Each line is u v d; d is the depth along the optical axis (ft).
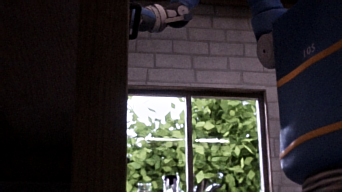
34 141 6.528
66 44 3.516
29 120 5.920
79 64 2.376
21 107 4.432
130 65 15.894
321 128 4.929
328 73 5.133
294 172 5.180
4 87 4.086
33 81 4.000
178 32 16.419
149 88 15.818
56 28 3.337
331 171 4.832
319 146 4.877
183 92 15.977
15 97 4.253
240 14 16.866
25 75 3.909
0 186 7.011
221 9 16.857
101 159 2.240
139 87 15.751
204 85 15.908
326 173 4.867
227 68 16.185
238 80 16.079
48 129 6.169
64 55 3.649
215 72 16.092
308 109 5.183
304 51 5.509
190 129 15.606
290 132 5.448
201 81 15.946
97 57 2.396
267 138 15.581
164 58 16.079
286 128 5.606
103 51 2.409
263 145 15.662
